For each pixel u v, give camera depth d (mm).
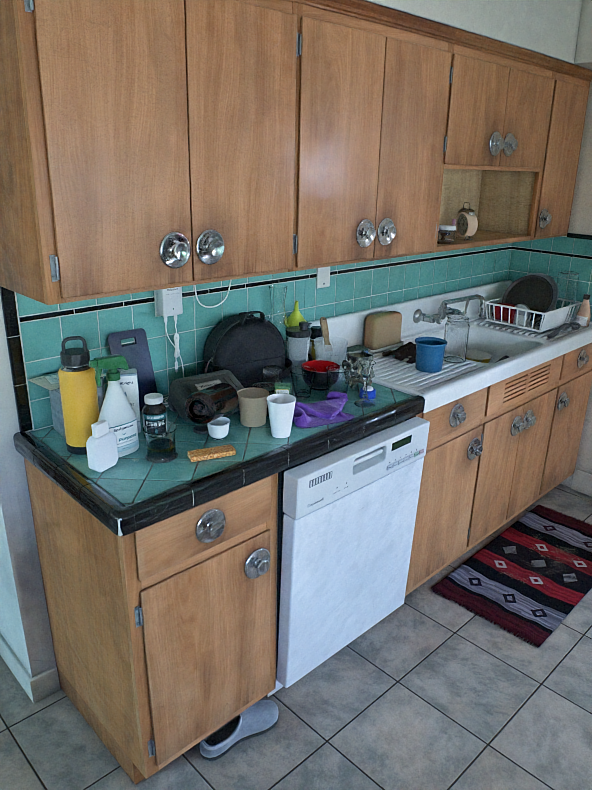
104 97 1329
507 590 2559
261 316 2023
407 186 2119
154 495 1418
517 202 2864
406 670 2146
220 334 1988
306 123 1738
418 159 2122
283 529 1734
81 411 1563
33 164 1275
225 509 1565
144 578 1440
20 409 1691
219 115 1538
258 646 1809
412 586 2380
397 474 1991
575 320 3067
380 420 1900
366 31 1816
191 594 1561
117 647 1555
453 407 2232
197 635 1616
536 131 2620
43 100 1246
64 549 1673
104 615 1568
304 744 1859
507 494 2783
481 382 2289
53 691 2010
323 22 1684
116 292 1485
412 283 2795
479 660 2196
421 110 2065
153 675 1542
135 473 1519
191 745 1734
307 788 1723
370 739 1880
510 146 2486
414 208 2177
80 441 1589
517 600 2500
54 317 1695
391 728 1919
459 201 2885
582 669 2159
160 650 1537
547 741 1879
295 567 1755
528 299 3038
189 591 1553
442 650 2240
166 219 1514
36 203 1303
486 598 2509
